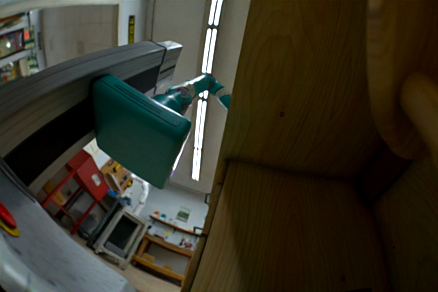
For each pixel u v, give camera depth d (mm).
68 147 284
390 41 68
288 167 530
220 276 210
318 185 485
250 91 434
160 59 625
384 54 75
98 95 317
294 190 462
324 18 310
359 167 472
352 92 369
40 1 570
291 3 314
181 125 344
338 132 430
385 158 376
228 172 503
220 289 180
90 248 908
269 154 518
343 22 301
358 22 288
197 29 2296
